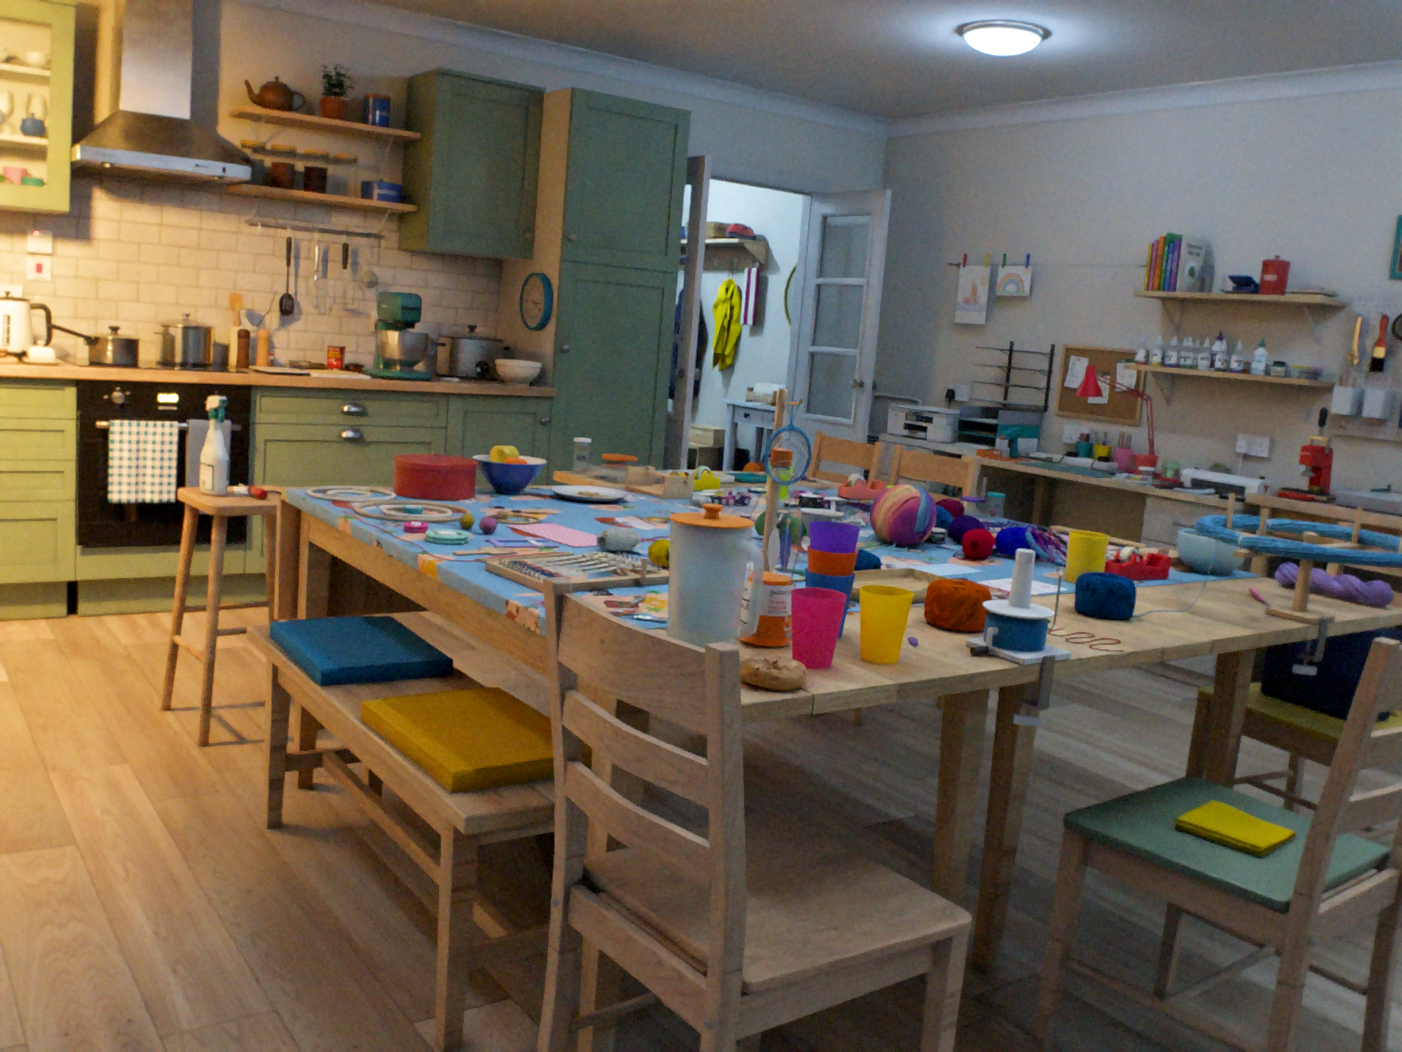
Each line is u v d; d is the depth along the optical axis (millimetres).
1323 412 4503
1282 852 1955
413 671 2512
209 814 2840
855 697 1625
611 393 5493
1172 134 5427
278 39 4966
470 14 5166
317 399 4741
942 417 6086
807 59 5509
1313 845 1731
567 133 5175
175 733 3344
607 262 5360
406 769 2033
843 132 6723
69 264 4663
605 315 5408
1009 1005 2294
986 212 6324
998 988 2356
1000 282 6163
